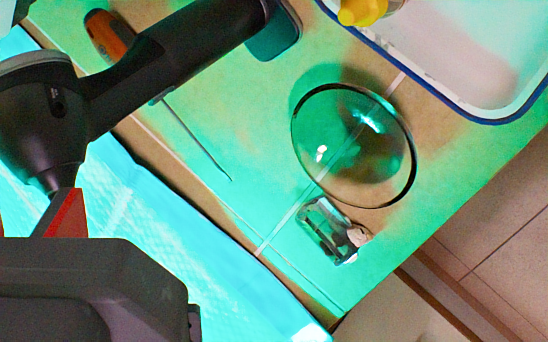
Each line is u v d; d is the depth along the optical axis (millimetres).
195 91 528
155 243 627
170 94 543
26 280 186
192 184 574
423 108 436
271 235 553
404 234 485
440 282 1619
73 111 337
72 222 253
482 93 402
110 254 197
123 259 196
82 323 177
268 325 598
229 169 545
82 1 550
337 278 536
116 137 598
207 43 413
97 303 184
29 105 326
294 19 448
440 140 439
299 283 560
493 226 1526
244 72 497
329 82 464
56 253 197
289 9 448
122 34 520
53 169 333
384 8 364
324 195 507
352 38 441
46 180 335
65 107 332
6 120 326
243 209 556
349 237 490
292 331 584
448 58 408
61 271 190
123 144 597
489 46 394
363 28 415
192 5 424
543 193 1428
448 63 408
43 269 190
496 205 1500
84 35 565
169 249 620
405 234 485
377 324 1481
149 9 517
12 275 188
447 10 398
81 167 635
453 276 1641
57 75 336
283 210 534
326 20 445
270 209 541
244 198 550
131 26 534
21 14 561
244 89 503
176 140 561
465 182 442
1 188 729
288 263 556
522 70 386
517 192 1460
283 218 539
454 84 404
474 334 1563
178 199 575
